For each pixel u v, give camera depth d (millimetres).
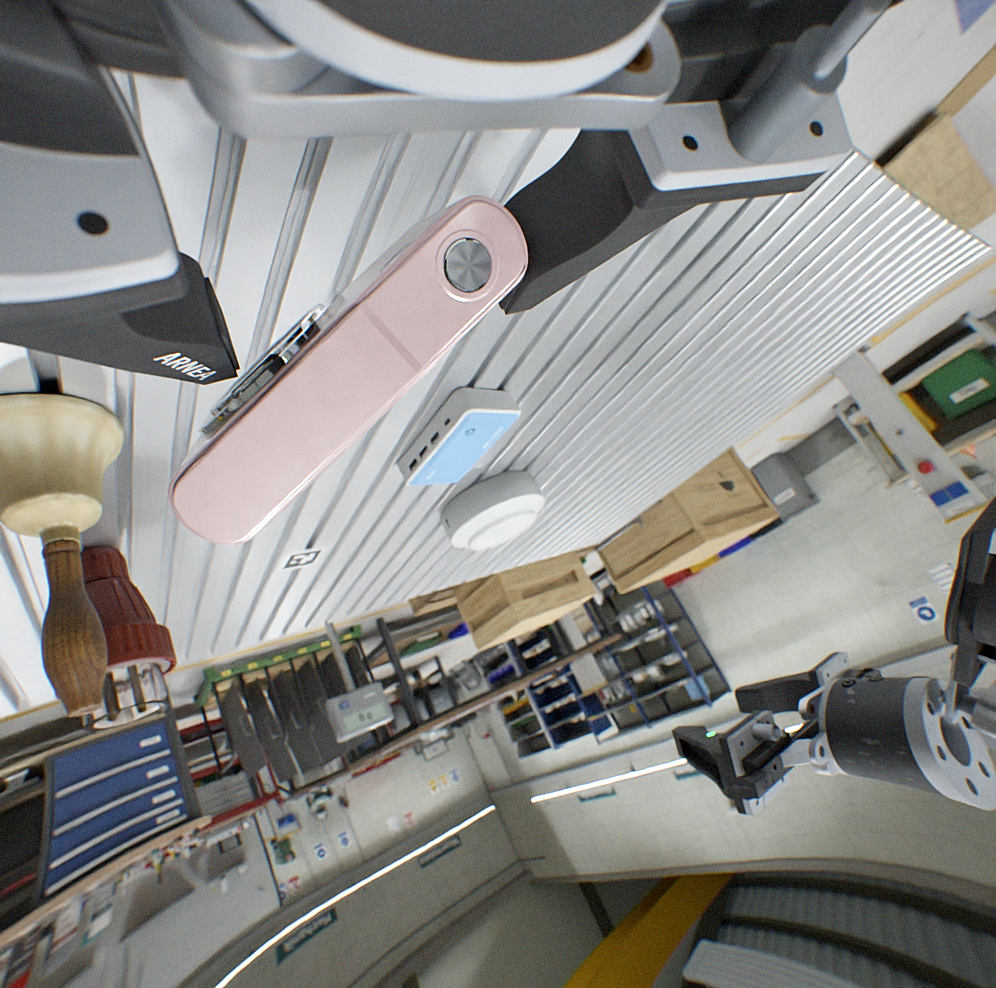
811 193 425
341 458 462
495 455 596
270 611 718
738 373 708
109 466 343
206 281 115
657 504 2871
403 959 8207
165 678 3234
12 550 390
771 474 5382
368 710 2057
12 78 54
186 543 472
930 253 640
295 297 296
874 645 5177
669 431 796
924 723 264
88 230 59
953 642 233
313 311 136
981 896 4961
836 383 4102
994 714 255
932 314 3628
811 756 292
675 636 6915
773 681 404
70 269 58
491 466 620
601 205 121
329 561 659
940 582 4708
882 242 550
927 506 4721
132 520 405
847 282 602
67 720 3123
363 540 660
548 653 8710
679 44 77
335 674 3930
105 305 65
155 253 61
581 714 7849
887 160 1781
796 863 5982
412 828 9371
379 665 4918
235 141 220
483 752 10425
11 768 2767
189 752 5911
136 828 2836
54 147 59
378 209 272
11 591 414
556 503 863
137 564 464
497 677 9361
